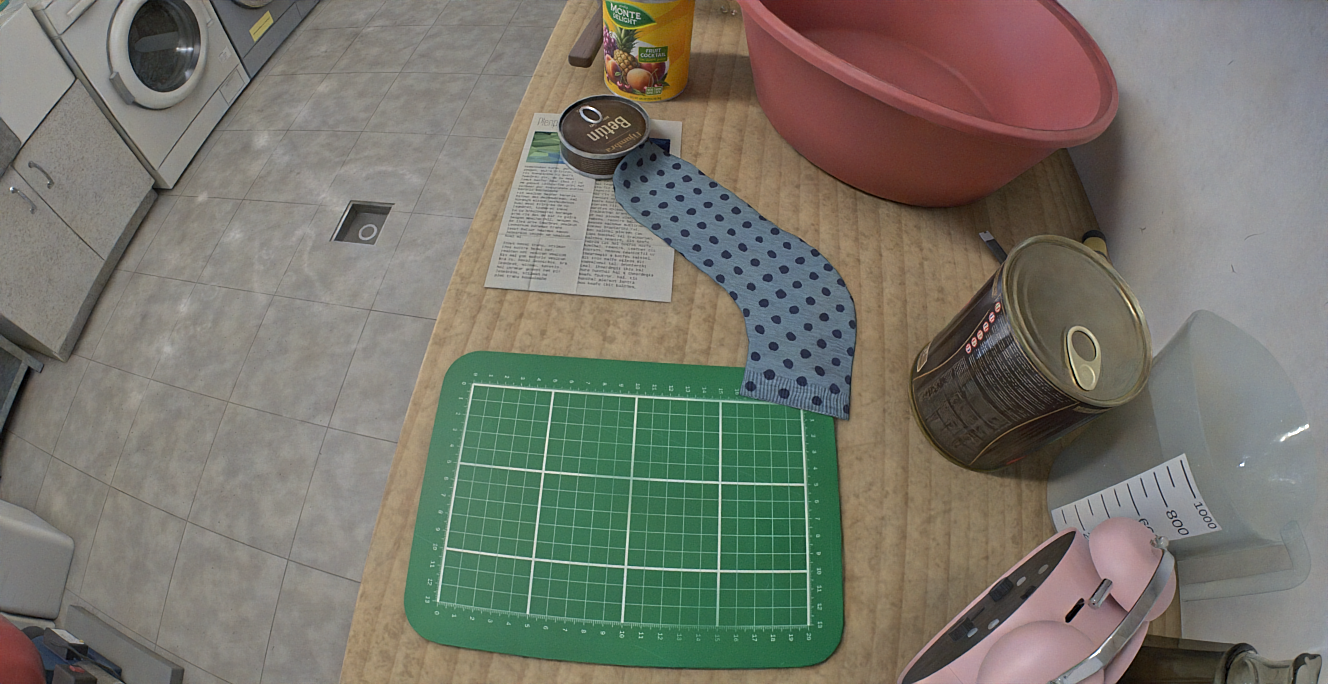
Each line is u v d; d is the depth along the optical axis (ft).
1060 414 0.769
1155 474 0.681
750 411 1.090
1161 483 0.666
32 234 3.404
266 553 3.472
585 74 1.614
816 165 1.427
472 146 5.532
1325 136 0.600
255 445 3.883
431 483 0.995
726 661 0.856
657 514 0.985
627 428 1.066
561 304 1.212
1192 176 1.026
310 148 5.537
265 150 5.538
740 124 1.519
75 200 3.881
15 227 3.190
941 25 1.665
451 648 0.858
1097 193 1.436
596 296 1.225
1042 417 0.797
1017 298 0.808
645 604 0.904
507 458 1.027
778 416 1.086
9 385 3.598
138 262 4.735
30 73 2.976
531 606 0.894
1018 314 0.791
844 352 1.165
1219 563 0.789
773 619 0.893
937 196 1.307
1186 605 0.848
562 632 0.874
